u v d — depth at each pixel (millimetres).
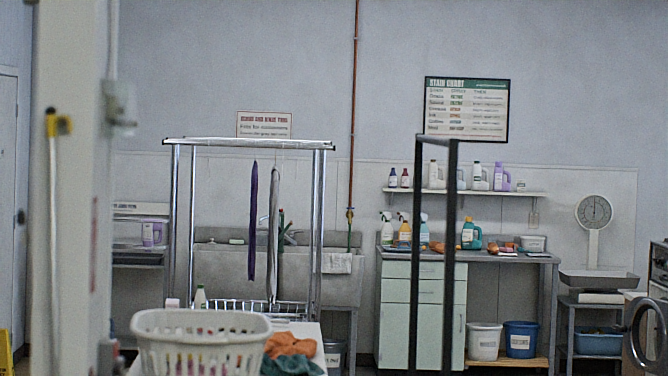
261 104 10782
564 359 10947
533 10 10815
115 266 10402
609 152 10886
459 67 10817
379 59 10795
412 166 10842
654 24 10850
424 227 10689
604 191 10899
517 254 10520
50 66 3907
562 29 10829
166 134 10770
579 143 10875
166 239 10808
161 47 10737
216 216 10812
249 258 7830
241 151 10794
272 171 7960
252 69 10767
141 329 5093
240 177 10804
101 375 4186
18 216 3942
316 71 10784
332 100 10798
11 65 9946
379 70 10799
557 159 10875
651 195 10912
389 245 10713
